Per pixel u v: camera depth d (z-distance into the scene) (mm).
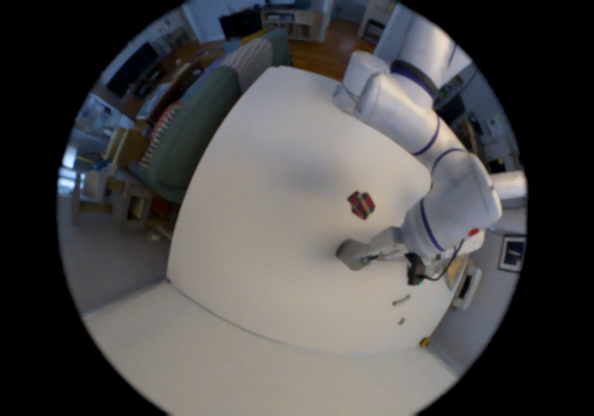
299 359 432
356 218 538
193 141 629
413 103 116
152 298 356
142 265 572
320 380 316
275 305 524
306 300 526
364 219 532
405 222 199
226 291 524
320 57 1351
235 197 538
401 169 547
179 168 628
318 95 557
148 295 351
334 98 532
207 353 293
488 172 561
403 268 531
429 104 107
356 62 290
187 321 387
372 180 544
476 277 476
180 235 531
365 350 513
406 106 122
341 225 537
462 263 531
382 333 518
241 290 525
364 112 161
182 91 1165
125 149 777
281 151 545
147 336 184
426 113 115
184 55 1388
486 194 53
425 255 169
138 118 859
